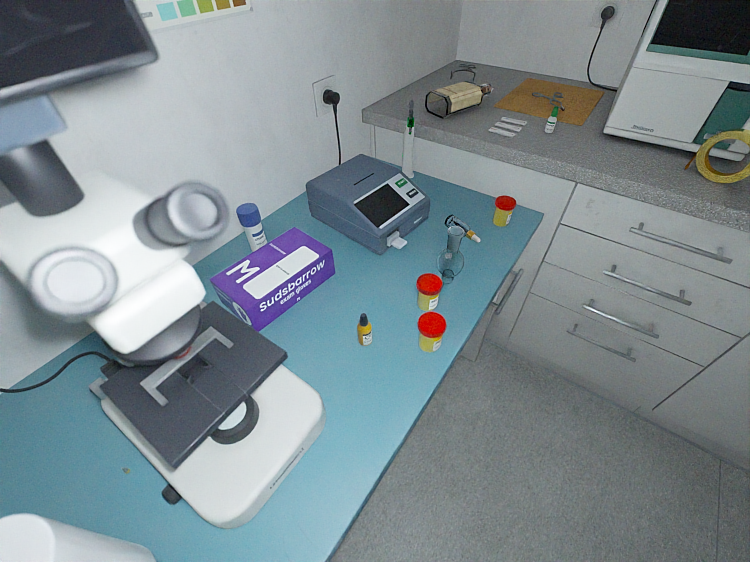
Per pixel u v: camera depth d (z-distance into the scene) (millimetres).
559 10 1143
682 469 1163
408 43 1120
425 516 1087
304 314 689
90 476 490
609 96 1112
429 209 861
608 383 1191
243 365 390
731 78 710
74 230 235
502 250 812
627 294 960
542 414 1305
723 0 675
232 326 428
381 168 855
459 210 924
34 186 231
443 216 907
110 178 285
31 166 224
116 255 234
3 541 283
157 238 216
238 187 813
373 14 940
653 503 1097
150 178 644
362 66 989
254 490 426
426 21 1150
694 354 948
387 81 1111
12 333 562
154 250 253
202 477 436
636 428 1262
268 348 405
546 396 1354
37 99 206
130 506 464
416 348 631
